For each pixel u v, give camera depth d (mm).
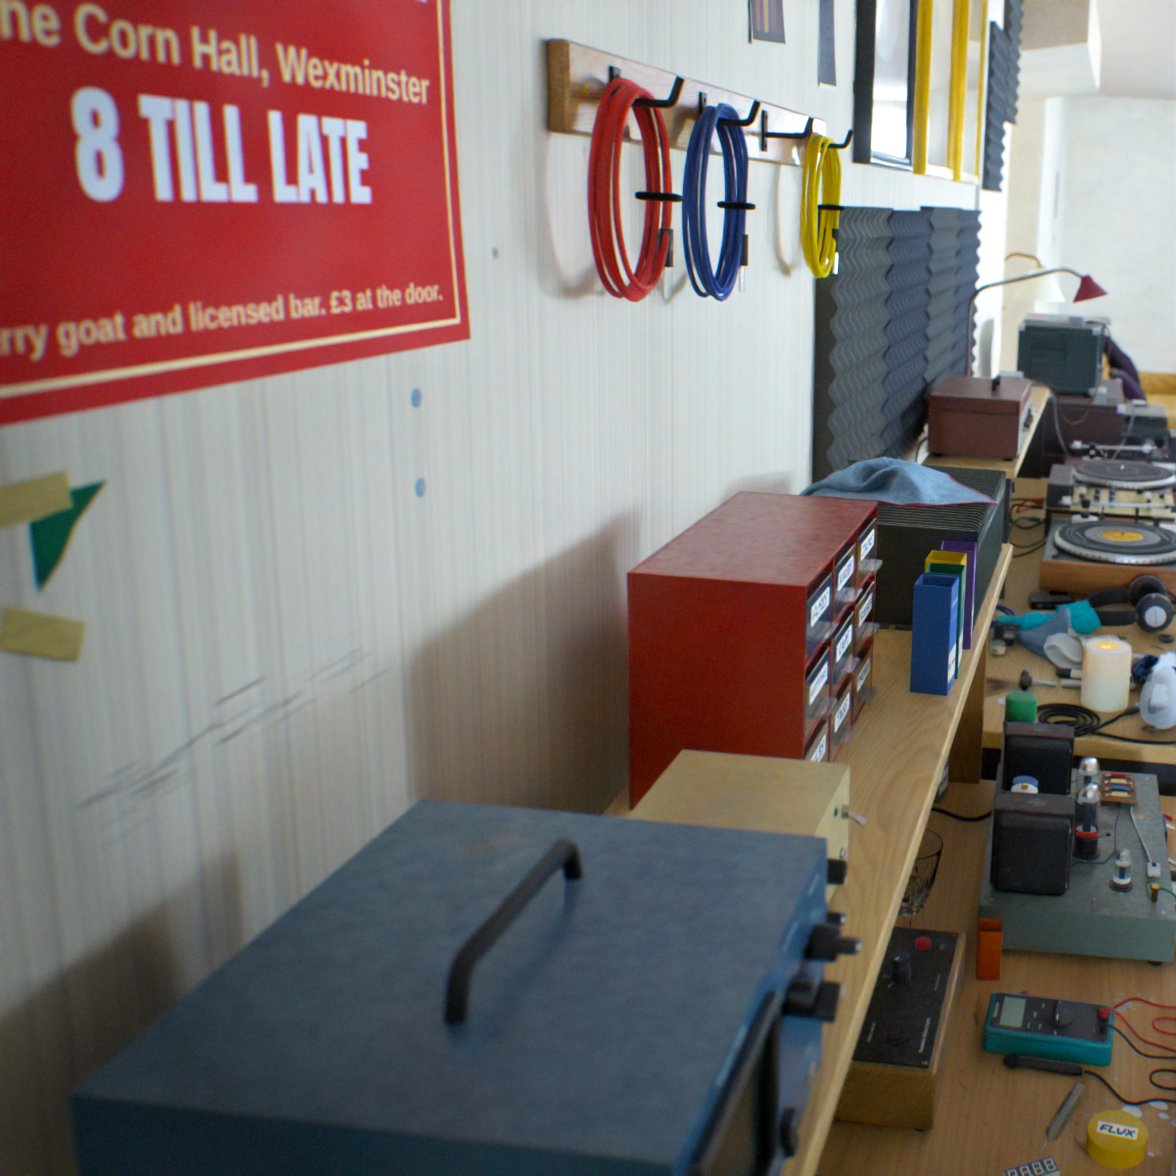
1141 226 9664
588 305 1078
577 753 1122
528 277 965
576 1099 496
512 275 939
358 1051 516
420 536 837
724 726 1014
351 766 777
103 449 567
